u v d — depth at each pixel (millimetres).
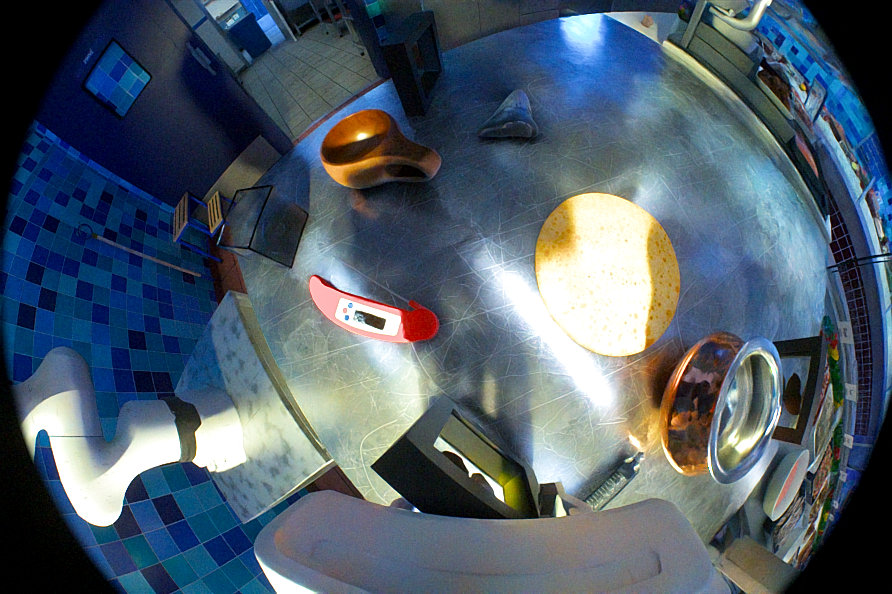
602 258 234
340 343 254
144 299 684
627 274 227
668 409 154
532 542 71
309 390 247
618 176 254
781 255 185
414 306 240
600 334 218
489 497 108
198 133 909
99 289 390
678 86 281
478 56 337
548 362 224
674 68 295
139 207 786
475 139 289
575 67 308
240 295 427
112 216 532
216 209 1252
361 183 260
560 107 288
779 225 194
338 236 283
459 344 239
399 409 232
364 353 249
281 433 324
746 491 117
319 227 291
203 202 1288
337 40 2106
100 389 254
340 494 105
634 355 211
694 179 239
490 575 56
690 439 125
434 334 238
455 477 108
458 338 240
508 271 247
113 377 344
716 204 226
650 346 210
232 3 2005
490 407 222
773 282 184
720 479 86
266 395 341
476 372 231
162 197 955
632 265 228
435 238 265
